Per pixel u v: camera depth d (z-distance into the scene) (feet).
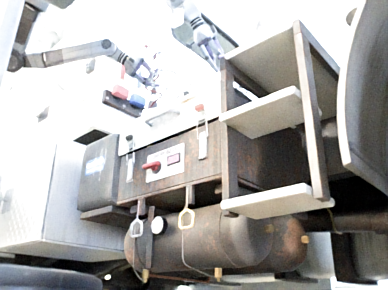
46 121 8.050
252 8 23.985
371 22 3.065
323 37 26.436
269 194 3.055
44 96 8.578
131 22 8.083
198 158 4.281
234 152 3.777
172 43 9.040
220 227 3.951
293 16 24.581
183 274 5.541
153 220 4.478
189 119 4.532
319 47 3.838
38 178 6.129
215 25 10.877
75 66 7.908
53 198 5.805
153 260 4.623
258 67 4.245
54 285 2.288
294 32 3.555
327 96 4.804
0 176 7.223
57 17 11.650
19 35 5.045
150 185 4.720
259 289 11.430
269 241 4.034
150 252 4.491
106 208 5.313
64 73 8.207
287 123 3.735
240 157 4.226
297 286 10.643
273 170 4.755
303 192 2.865
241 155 4.254
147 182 4.779
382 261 7.405
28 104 9.161
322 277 9.204
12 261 7.098
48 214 5.674
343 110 2.704
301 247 4.536
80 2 8.820
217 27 10.955
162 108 4.971
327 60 3.941
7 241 6.246
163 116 4.903
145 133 5.062
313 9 23.949
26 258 9.263
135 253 4.772
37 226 5.644
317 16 24.528
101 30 7.566
